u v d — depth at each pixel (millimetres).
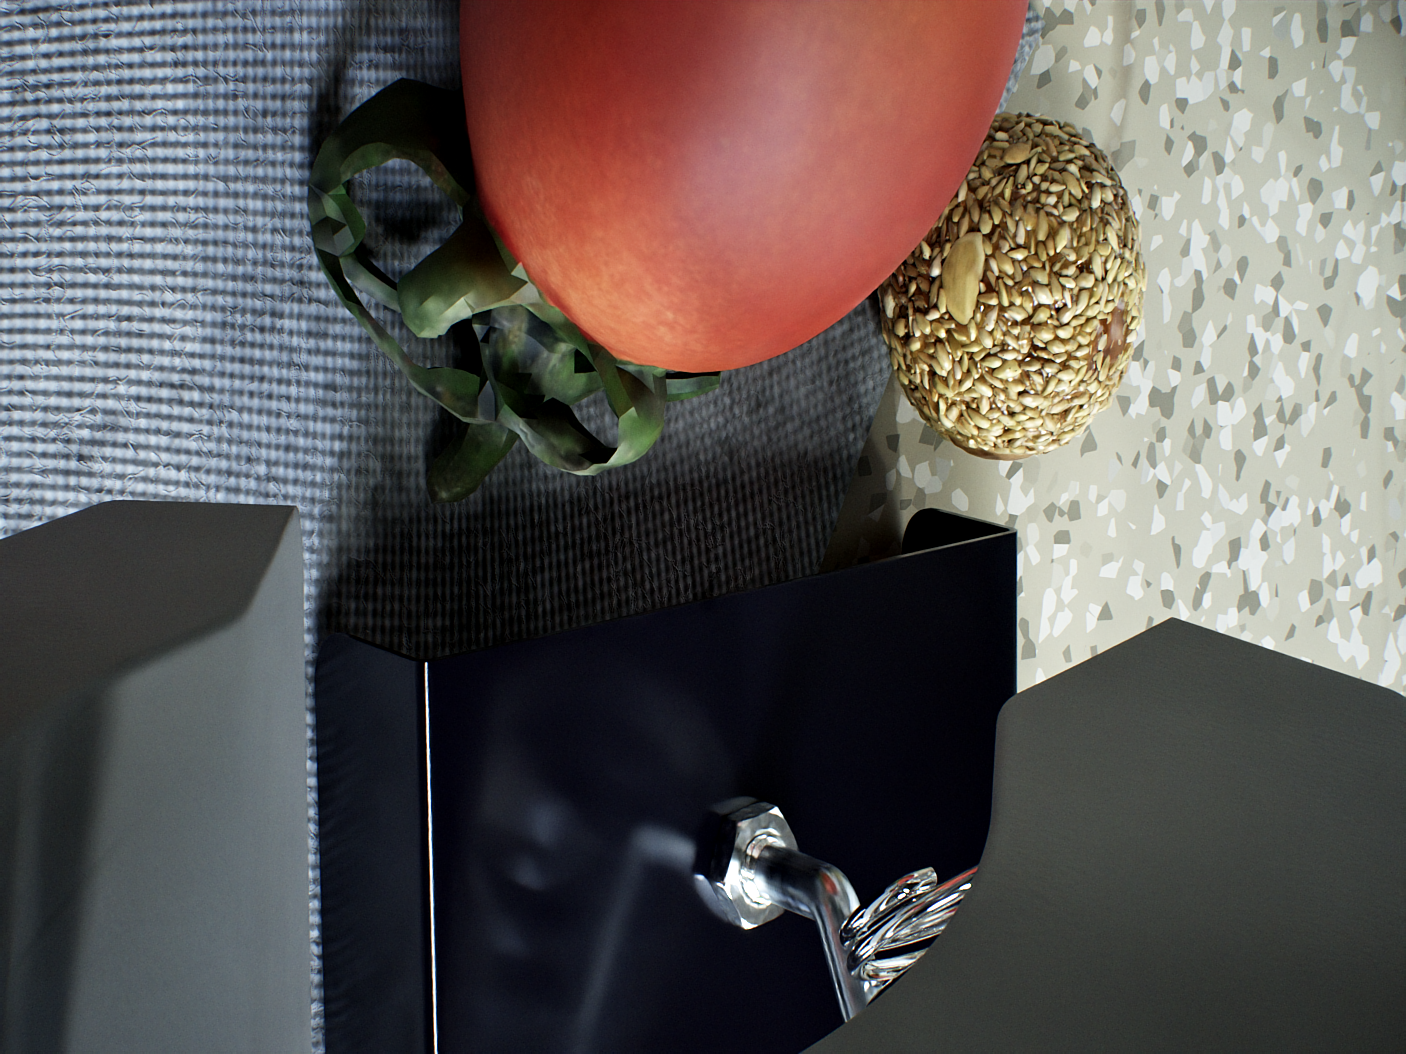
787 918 400
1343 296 476
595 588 406
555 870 378
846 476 426
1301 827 165
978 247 403
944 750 413
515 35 348
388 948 375
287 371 379
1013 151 406
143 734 173
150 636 175
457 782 368
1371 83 475
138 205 366
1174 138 454
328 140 372
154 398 370
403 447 389
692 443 412
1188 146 456
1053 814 161
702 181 341
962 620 412
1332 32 469
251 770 186
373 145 369
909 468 434
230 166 372
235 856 184
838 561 429
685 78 337
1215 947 149
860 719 404
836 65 337
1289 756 175
